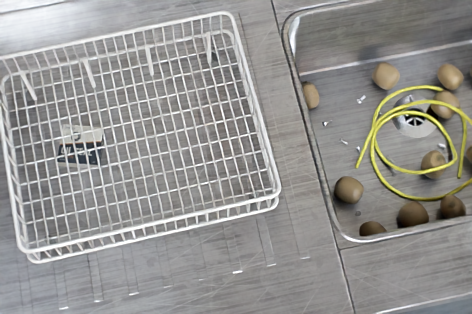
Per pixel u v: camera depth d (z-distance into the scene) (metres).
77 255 1.168
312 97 1.446
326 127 1.474
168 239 1.178
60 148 1.206
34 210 1.192
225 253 1.171
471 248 1.177
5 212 1.191
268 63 1.284
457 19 1.448
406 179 1.438
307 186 1.209
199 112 1.250
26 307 1.138
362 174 1.441
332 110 1.486
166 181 1.173
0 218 1.187
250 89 1.169
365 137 1.467
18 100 1.257
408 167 1.447
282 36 1.304
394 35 1.454
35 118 1.244
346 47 1.457
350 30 1.401
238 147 1.231
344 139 1.466
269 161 1.155
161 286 1.153
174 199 1.200
